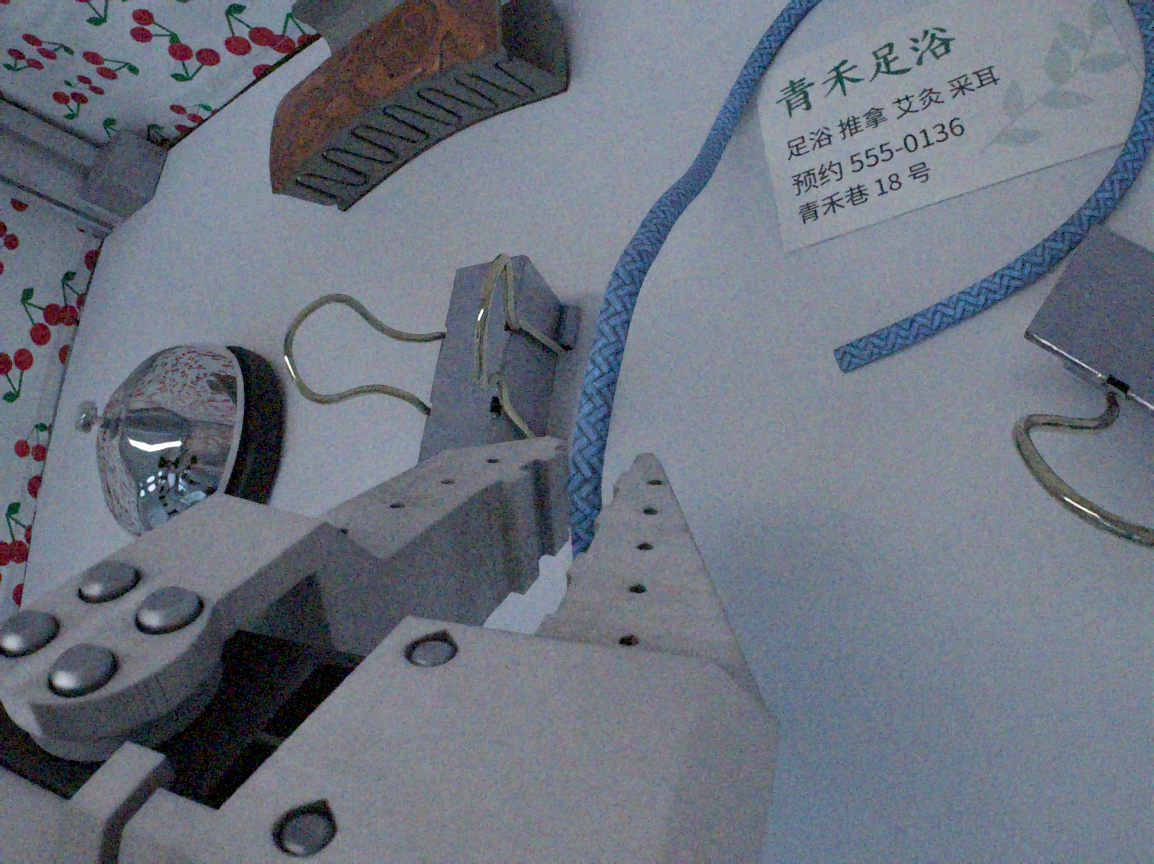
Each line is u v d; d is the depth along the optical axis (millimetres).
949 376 148
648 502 108
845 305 165
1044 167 145
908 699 136
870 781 136
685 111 207
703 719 58
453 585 106
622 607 83
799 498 160
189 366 263
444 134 265
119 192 439
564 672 63
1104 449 127
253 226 342
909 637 140
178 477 251
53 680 55
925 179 160
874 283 163
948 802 126
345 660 71
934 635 137
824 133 178
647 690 60
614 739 56
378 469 240
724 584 165
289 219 322
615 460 190
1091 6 145
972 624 134
